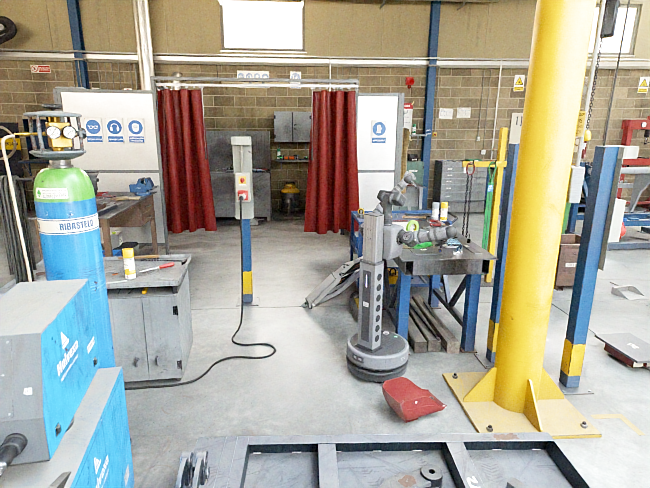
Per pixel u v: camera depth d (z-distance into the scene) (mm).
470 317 3582
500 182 4908
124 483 2069
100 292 2085
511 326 2768
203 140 5878
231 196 8156
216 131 8599
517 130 9356
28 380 1382
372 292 3086
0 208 2025
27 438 1394
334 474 2235
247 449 2426
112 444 1899
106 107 5662
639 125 9030
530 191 2549
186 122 5773
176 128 5921
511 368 2818
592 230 2877
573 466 2301
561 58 2343
